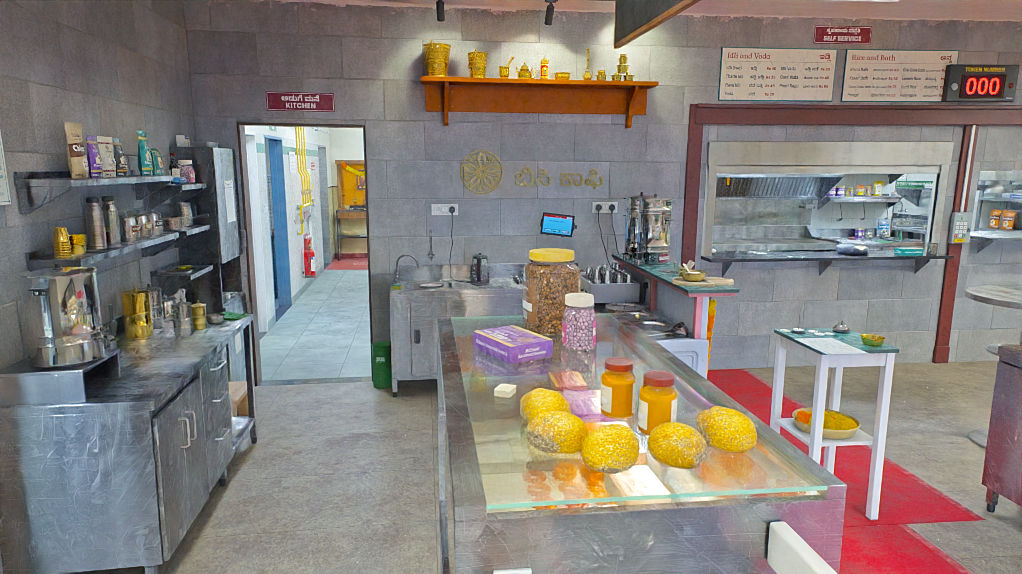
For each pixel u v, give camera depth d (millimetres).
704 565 1105
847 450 4342
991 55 5838
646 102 5489
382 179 5338
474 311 5180
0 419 2643
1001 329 6345
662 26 5417
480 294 5136
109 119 3727
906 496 3758
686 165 5641
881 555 3192
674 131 5587
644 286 4623
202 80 5036
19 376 2648
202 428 3284
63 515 2743
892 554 3202
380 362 5399
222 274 5261
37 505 2722
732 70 5543
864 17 5624
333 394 5315
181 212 4419
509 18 5248
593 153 5529
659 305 4433
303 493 3732
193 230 4303
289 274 8523
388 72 5199
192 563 3096
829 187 8549
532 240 5593
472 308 5173
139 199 4020
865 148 5809
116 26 3852
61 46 3266
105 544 2787
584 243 5658
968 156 5933
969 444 4481
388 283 5496
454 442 1262
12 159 2858
